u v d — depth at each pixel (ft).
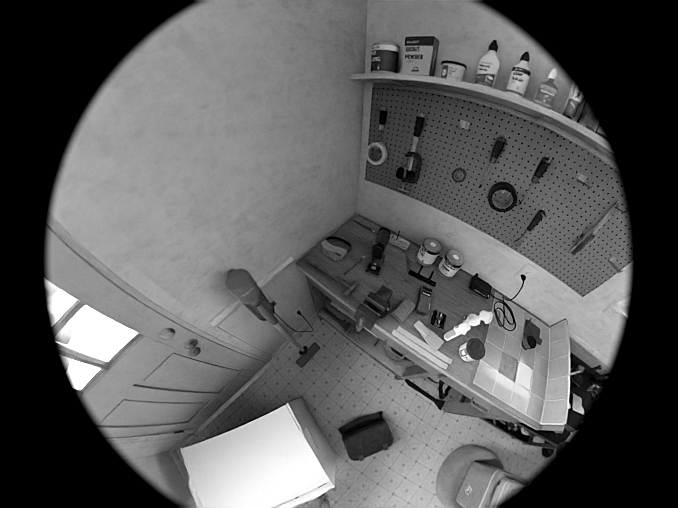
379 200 3.366
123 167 0.709
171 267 1.391
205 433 2.880
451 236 2.743
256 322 3.048
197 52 0.636
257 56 0.954
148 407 1.553
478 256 2.560
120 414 1.110
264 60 1.018
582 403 1.076
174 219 1.237
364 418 3.462
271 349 4.110
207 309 2.005
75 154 0.388
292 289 3.514
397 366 3.755
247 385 3.919
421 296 2.502
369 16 1.211
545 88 0.635
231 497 1.366
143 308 1.250
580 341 1.530
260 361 3.989
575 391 1.262
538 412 1.196
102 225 0.726
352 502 2.071
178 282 1.518
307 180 2.357
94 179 0.565
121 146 0.631
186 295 1.661
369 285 2.758
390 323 2.336
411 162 2.289
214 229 1.635
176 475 1.713
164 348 1.607
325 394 3.900
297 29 0.966
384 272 2.922
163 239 1.220
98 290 0.812
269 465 1.895
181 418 2.306
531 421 1.152
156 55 0.460
